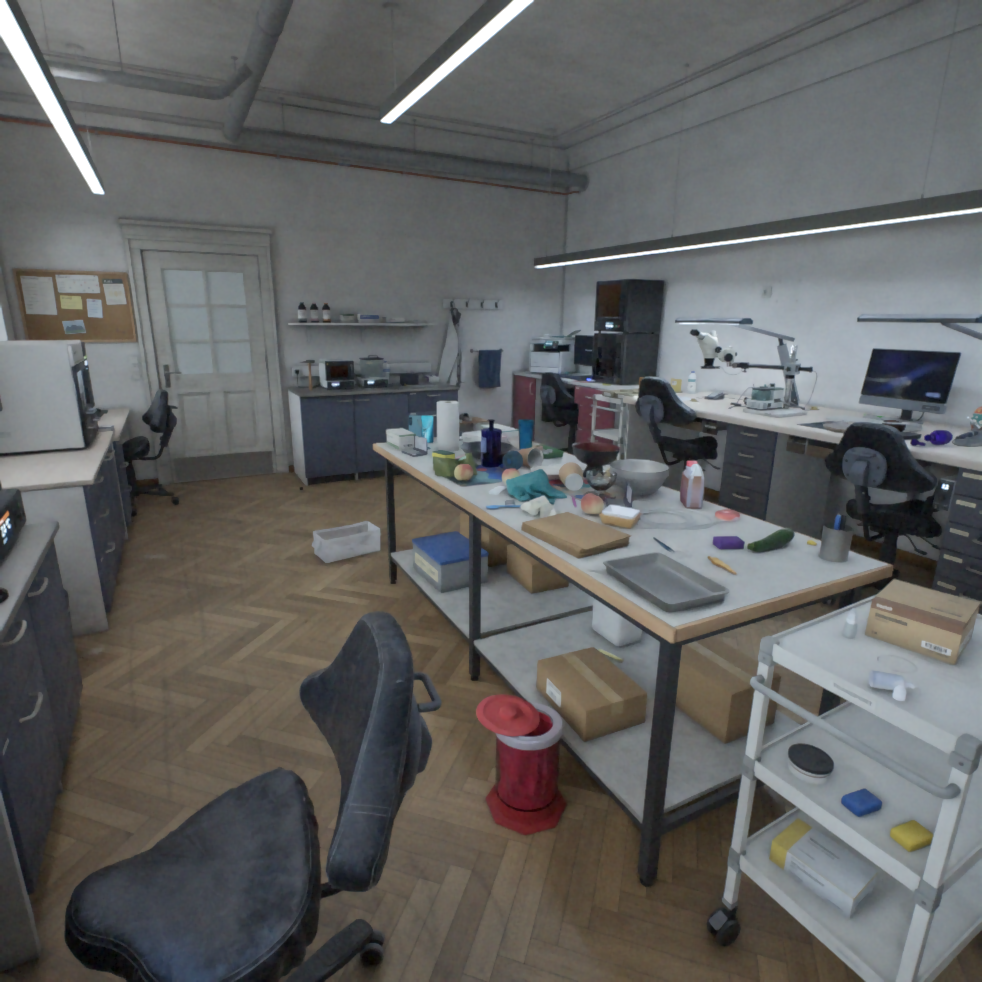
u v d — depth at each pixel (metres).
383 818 0.953
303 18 3.748
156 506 5.083
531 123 5.722
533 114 5.469
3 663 1.565
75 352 3.439
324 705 1.263
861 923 1.338
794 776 1.385
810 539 2.004
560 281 7.154
